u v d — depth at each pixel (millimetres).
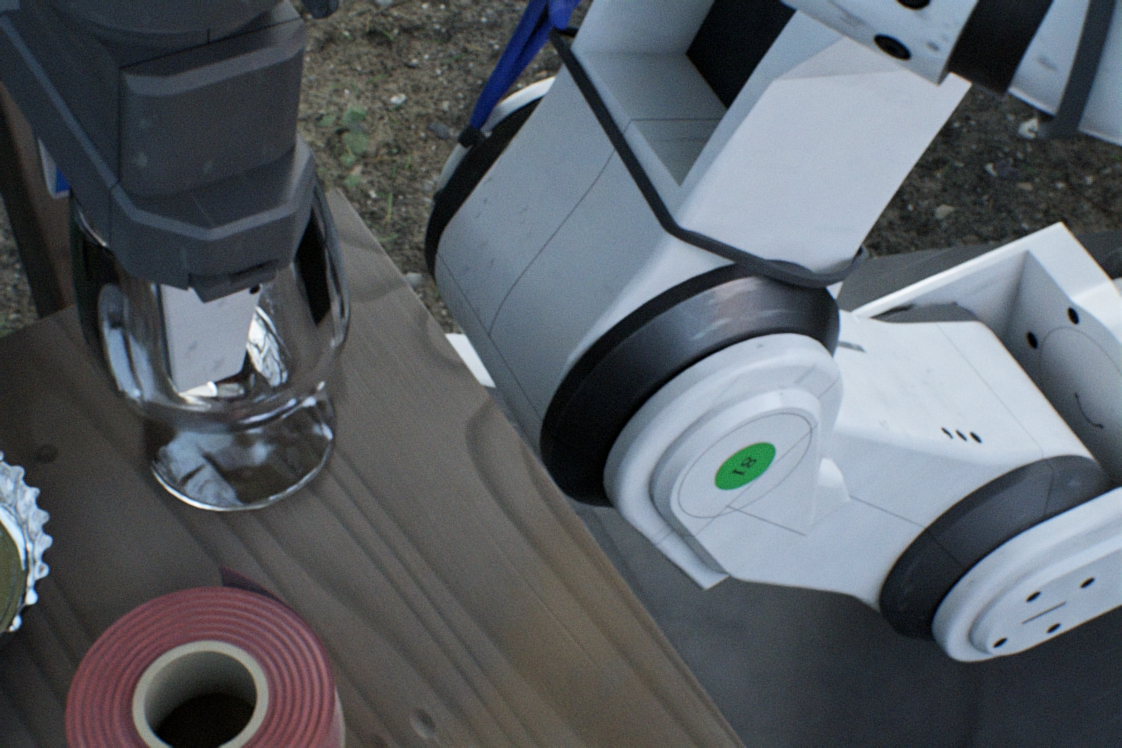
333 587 725
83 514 742
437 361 778
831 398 954
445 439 759
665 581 1366
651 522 959
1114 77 417
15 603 721
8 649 712
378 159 1794
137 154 569
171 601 692
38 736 694
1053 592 1210
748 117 849
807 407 932
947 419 1172
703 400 904
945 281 1289
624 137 903
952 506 1191
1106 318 1261
